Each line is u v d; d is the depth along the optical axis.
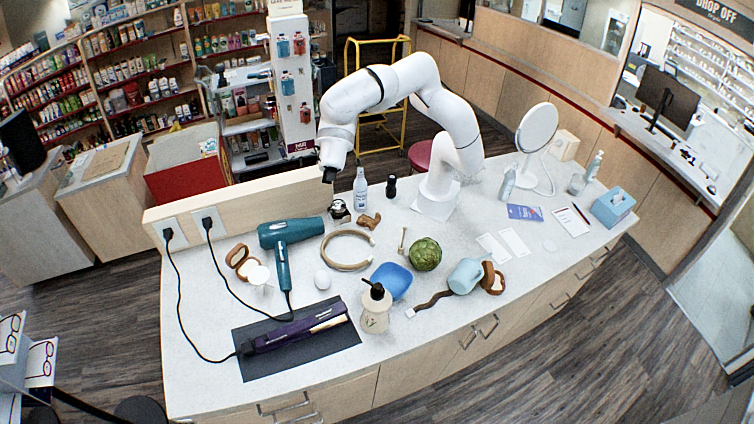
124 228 1.718
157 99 2.952
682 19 1.083
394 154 2.931
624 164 1.977
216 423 0.718
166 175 1.656
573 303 1.749
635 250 2.020
